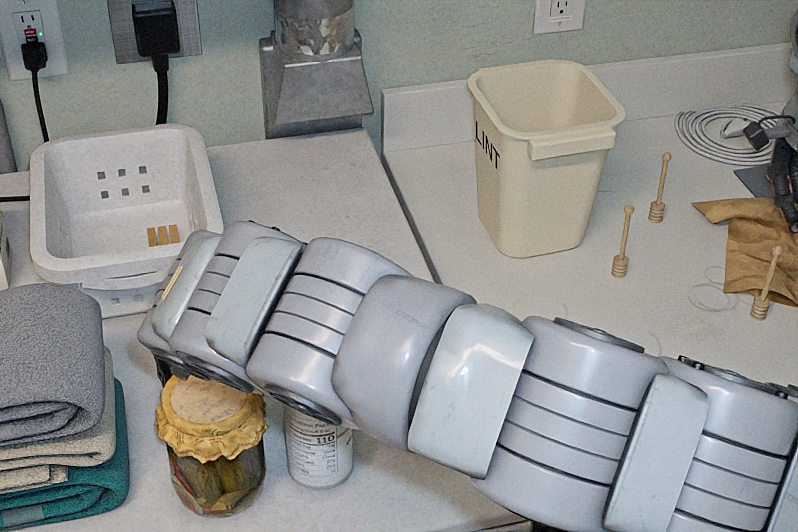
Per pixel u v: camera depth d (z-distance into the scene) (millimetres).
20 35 1408
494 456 553
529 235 1433
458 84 1620
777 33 1735
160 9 1409
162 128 1373
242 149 1538
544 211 1411
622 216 1542
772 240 1499
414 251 1367
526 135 1310
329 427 1019
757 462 543
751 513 547
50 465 1005
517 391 552
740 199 1513
